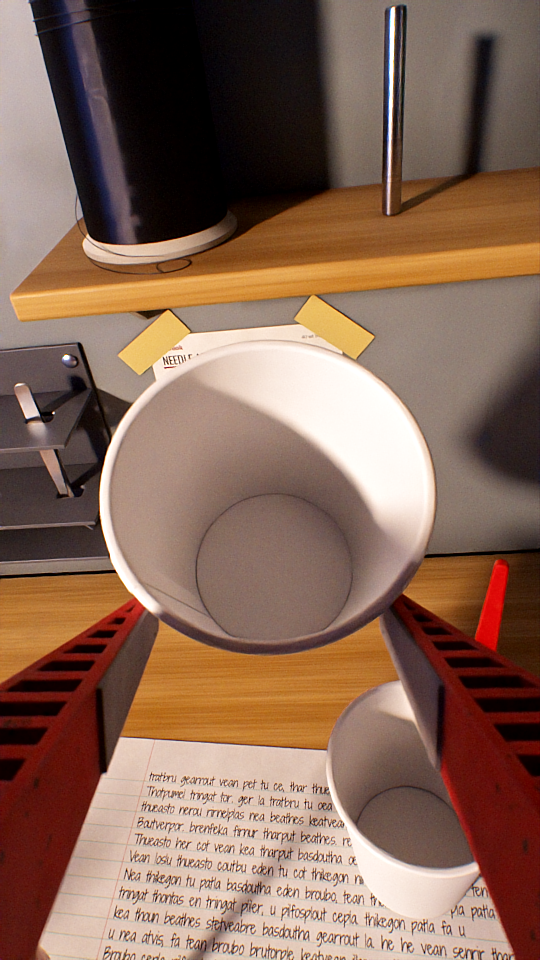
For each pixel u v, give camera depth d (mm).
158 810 334
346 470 192
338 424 175
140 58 200
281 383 168
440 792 314
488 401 371
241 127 281
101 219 234
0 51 265
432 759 106
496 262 213
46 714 97
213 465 199
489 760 81
